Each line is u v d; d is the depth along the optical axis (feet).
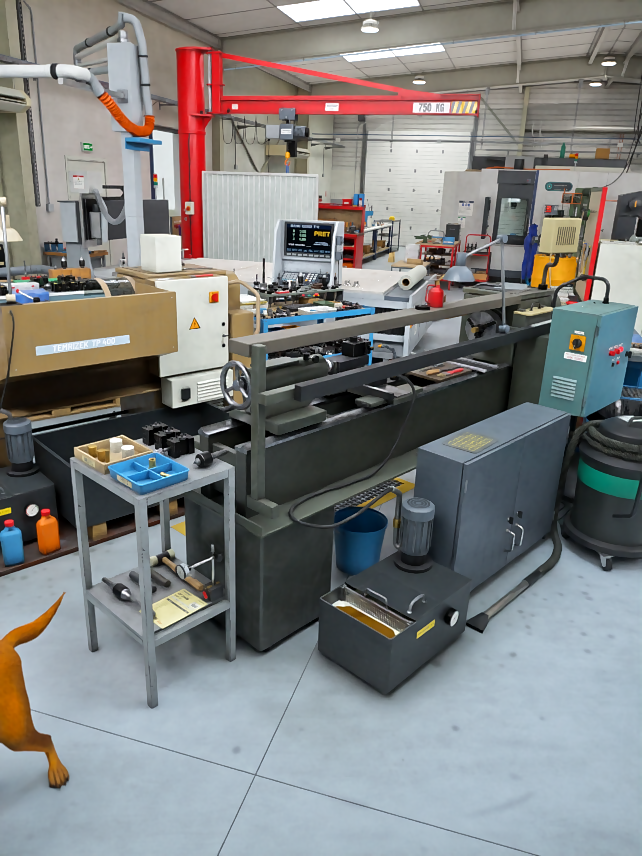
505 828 6.570
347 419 9.409
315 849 6.296
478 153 69.733
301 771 7.138
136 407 14.486
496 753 7.454
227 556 8.219
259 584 8.445
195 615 8.124
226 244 35.610
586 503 11.361
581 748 7.559
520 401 12.707
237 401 14.759
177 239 13.362
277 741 7.515
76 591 10.120
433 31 38.736
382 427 10.120
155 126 38.484
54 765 6.894
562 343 11.558
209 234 35.713
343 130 72.961
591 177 43.464
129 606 8.184
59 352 10.888
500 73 55.447
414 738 7.623
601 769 7.288
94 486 11.194
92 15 30.886
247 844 6.320
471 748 7.511
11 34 25.712
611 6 35.859
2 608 9.654
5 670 6.056
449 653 9.053
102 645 8.965
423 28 38.838
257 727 7.700
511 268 46.699
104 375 13.270
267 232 34.738
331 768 7.188
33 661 8.618
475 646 9.211
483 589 10.546
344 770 7.169
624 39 47.598
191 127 34.039
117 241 35.253
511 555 11.010
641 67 52.444
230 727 7.686
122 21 18.323
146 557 7.240
